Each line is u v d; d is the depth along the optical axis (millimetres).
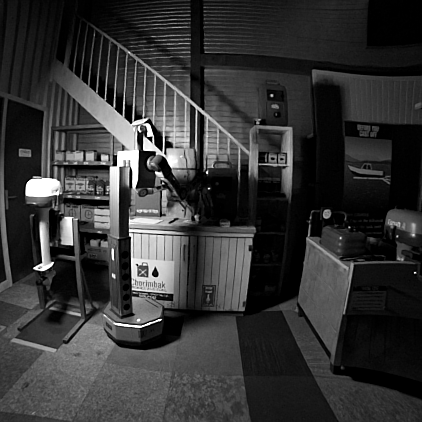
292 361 1654
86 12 4479
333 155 3807
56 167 3929
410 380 1516
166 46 4323
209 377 1556
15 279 2861
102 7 4434
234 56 4026
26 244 3154
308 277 2176
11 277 2759
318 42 3965
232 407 1291
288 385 1432
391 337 1416
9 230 2821
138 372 1600
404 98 3578
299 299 2320
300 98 4080
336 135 3790
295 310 2432
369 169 3238
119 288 1927
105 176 4566
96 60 4494
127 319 1928
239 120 4237
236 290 2406
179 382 1510
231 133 4279
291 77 4079
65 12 4536
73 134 4469
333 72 3719
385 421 1273
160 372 1612
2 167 2668
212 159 4329
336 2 3874
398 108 3599
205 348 1918
